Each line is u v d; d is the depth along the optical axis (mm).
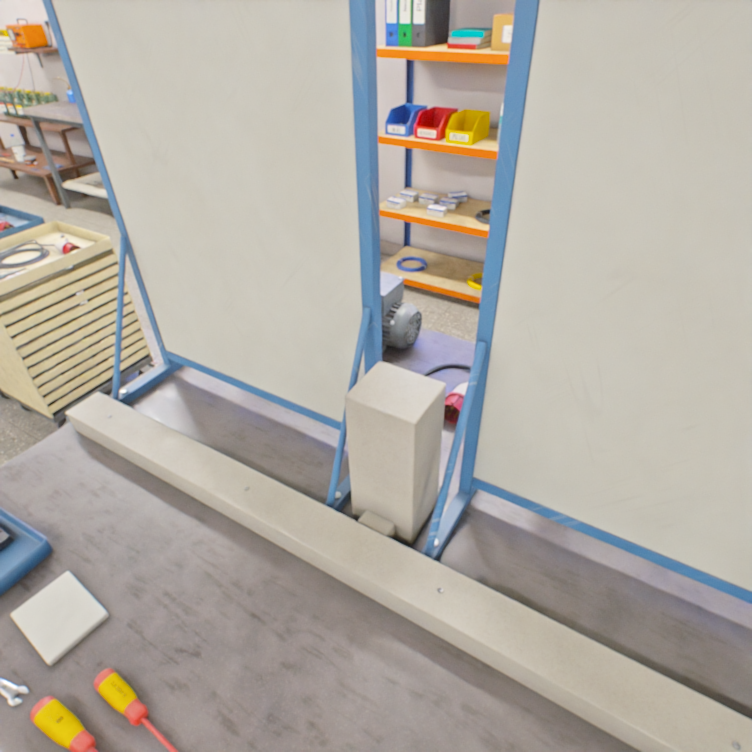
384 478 858
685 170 533
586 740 687
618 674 699
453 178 3304
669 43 486
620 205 582
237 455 1111
